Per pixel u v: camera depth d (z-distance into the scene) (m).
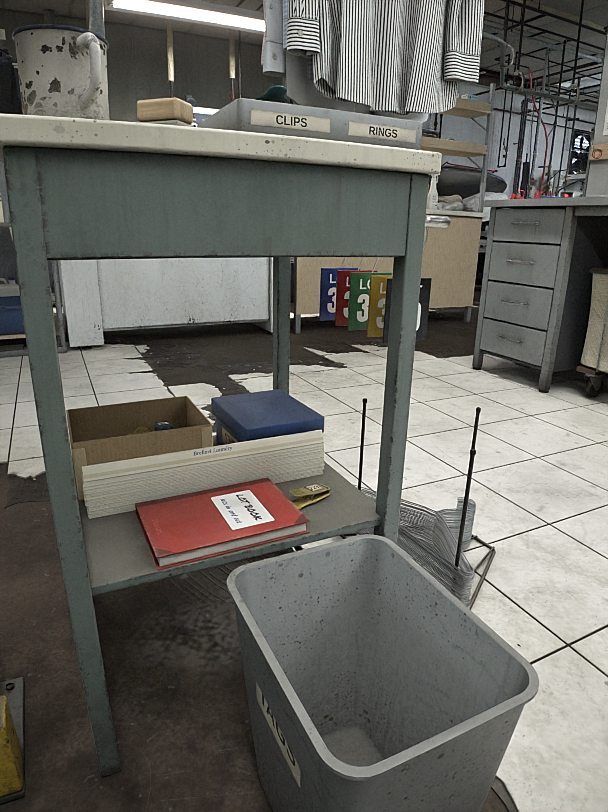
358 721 0.785
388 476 0.764
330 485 0.890
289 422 0.904
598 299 2.308
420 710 0.654
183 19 4.175
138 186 0.507
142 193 0.511
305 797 0.499
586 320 2.522
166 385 2.541
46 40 0.448
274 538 0.730
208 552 0.688
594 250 2.401
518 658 0.509
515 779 0.715
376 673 0.744
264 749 0.632
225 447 0.840
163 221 0.527
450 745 0.441
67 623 0.996
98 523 0.758
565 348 2.514
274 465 0.882
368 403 2.327
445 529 1.155
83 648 0.632
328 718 0.769
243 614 0.565
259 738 0.647
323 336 3.759
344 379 2.691
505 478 1.641
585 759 0.742
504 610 1.059
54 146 0.460
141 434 0.826
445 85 1.280
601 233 2.389
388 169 0.609
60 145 0.459
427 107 1.243
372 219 0.628
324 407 2.262
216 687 0.866
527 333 2.586
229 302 3.543
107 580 0.635
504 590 1.120
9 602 1.044
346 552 0.705
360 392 2.482
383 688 0.729
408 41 1.203
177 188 0.523
